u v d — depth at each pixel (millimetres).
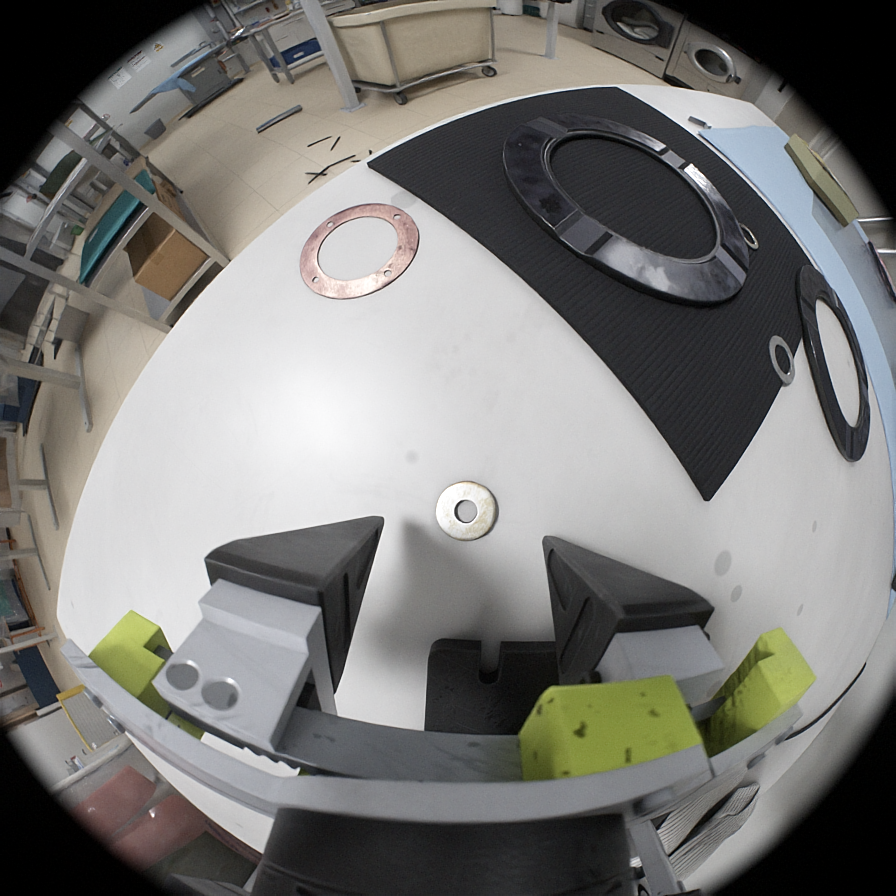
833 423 101
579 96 126
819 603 103
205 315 144
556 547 100
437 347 132
